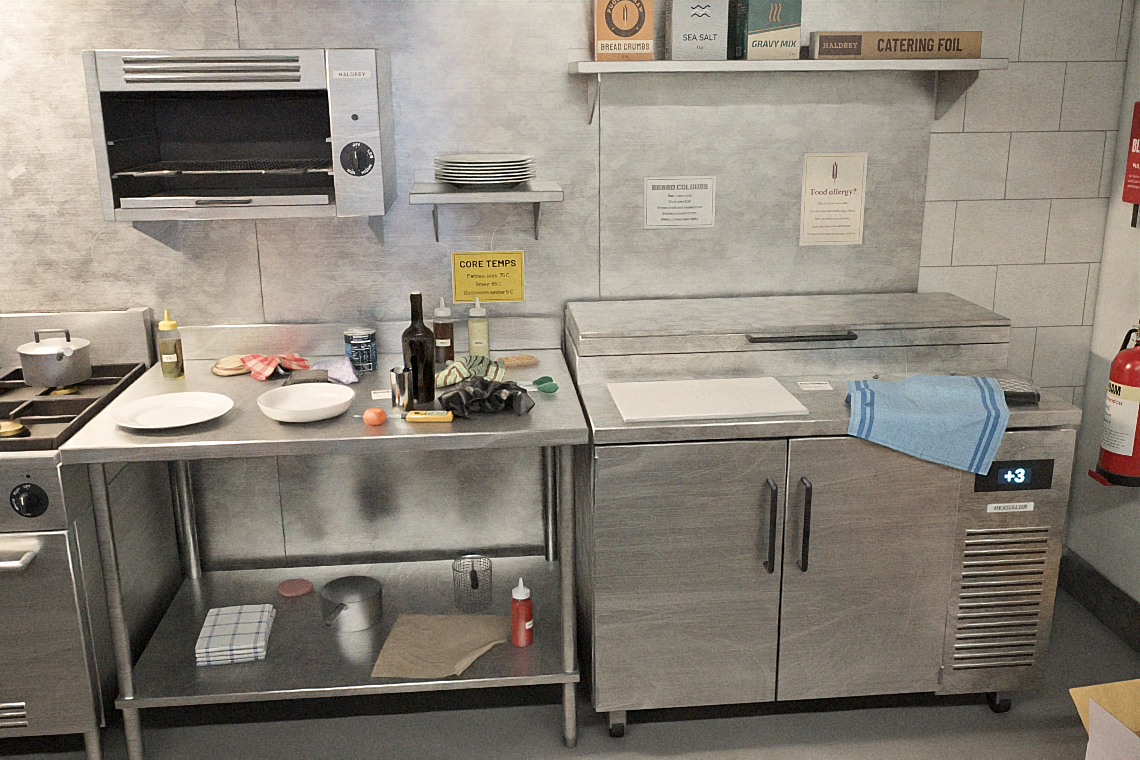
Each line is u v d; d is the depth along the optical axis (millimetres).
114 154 2573
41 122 2913
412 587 3152
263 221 3041
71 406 2691
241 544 3300
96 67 2471
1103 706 2506
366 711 2923
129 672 2585
